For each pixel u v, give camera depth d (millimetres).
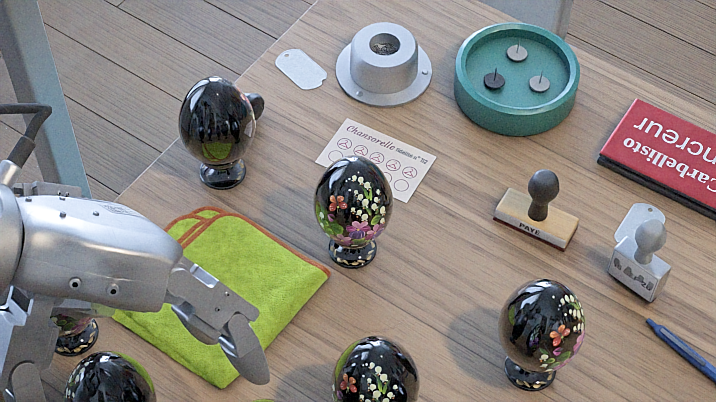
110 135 2197
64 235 583
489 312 922
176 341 894
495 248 956
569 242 959
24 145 597
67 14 2372
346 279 937
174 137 2196
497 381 888
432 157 1007
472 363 896
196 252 941
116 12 2377
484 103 1000
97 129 2204
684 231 968
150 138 2194
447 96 1048
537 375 884
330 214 878
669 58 2326
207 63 2302
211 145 922
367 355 778
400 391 786
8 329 603
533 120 1002
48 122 1029
